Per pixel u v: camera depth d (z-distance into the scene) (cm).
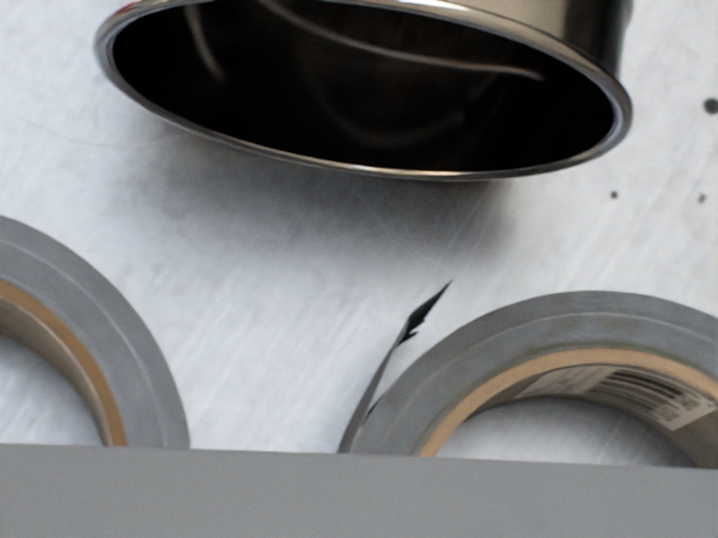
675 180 46.5
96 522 10.8
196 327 44.6
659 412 43.8
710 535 10.9
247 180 45.4
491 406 44.2
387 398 40.1
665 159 46.6
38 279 39.8
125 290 44.5
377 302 45.1
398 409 40.1
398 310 45.2
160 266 44.8
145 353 39.8
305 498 11.1
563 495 11.2
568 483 11.4
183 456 11.5
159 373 39.7
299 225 45.3
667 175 46.5
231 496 11.1
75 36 45.6
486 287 45.5
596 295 41.0
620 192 46.3
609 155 46.5
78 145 45.1
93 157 45.1
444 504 11.1
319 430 44.4
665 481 11.4
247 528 10.8
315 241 45.3
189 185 45.2
